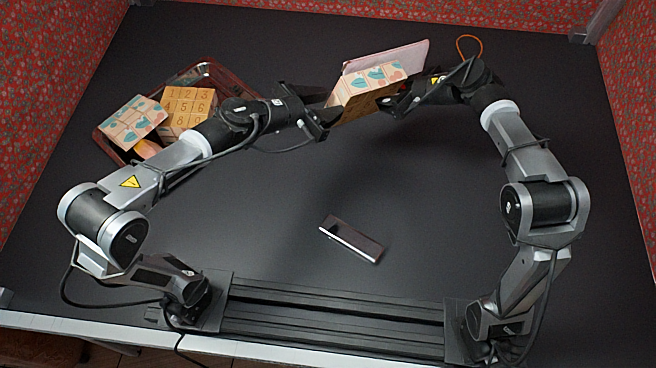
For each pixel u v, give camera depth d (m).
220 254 1.005
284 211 1.060
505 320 0.724
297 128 1.184
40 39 1.060
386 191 1.088
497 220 1.049
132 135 1.051
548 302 0.952
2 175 0.990
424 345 0.876
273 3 1.404
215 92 1.195
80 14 1.195
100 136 1.132
